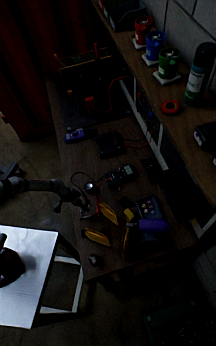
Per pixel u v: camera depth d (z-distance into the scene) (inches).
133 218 41.22
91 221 44.77
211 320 32.96
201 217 36.41
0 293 38.58
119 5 45.61
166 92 34.23
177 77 34.87
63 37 75.38
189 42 36.11
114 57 63.54
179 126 30.22
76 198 38.33
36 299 37.46
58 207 37.77
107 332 62.98
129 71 52.69
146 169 49.69
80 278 66.03
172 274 69.06
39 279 39.08
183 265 69.91
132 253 40.68
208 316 33.20
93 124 59.26
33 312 36.53
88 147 55.55
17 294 38.19
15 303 37.51
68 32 75.17
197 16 32.73
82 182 50.05
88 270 39.88
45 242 42.51
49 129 105.03
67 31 74.85
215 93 33.21
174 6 37.78
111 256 40.76
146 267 63.63
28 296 37.83
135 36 43.95
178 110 31.88
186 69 36.75
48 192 89.45
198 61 26.59
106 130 58.13
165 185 39.36
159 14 43.36
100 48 65.87
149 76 36.77
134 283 68.73
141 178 49.08
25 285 38.80
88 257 41.07
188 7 34.31
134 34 44.39
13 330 65.86
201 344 31.82
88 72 62.63
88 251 41.65
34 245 42.42
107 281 53.43
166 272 69.51
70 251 51.68
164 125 31.05
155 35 36.91
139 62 39.17
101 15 50.05
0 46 73.25
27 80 83.93
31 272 39.84
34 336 64.48
